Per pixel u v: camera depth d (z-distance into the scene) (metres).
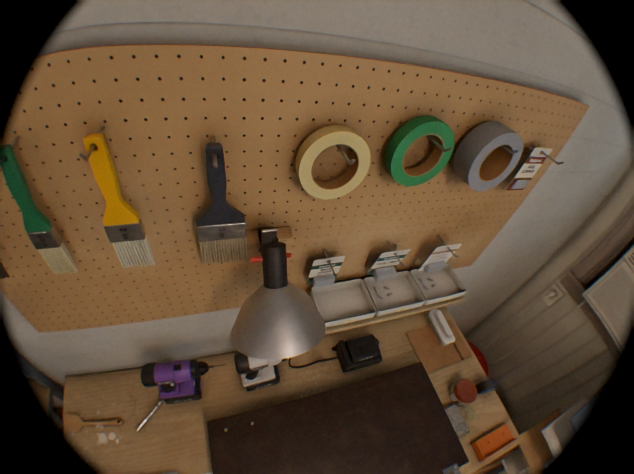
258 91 0.368
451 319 1.220
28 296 0.491
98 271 0.506
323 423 0.810
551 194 0.854
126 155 0.373
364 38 0.377
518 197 0.755
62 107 0.301
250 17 0.322
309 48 0.370
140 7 0.278
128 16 0.279
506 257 1.107
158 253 0.520
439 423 0.851
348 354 0.973
